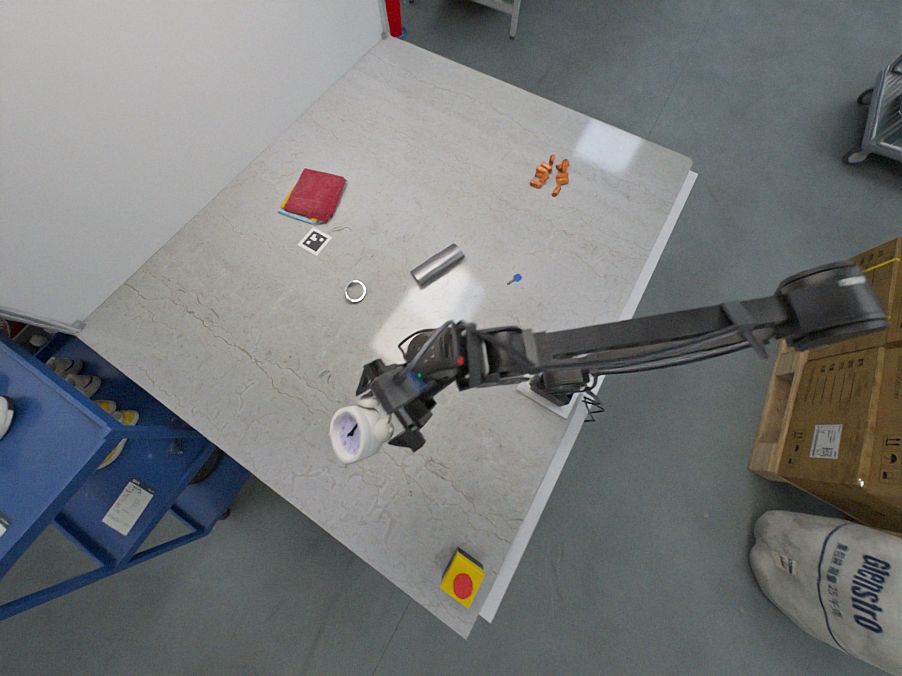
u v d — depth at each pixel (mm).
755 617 1342
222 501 1377
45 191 702
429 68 1216
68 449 768
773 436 1557
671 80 2416
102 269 862
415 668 1293
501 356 419
